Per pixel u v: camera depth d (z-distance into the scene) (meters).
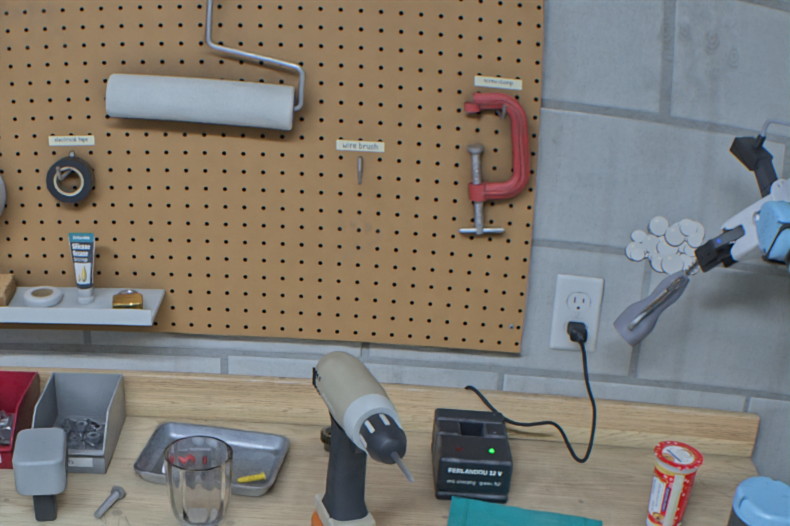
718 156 1.272
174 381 1.605
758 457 1.510
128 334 1.597
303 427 1.604
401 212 1.397
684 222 1.337
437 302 1.460
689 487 1.299
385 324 1.493
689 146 1.275
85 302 1.490
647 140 1.286
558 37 1.236
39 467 1.360
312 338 1.526
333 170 1.382
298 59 1.304
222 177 1.415
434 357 1.532
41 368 1.642
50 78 1.372
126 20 1.311
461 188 1.362
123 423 1.628
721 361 1.439
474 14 1.224
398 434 1.108
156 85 1.306
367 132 1.344
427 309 1.469
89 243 1.450
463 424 1.481
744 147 1.104
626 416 1.500
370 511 1.421
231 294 1.510
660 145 1.285
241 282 1.497
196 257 1.487
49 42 1.343
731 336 1.413
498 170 1.337
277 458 1.526
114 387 1.616
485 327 1.467
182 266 1.498
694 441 1.498
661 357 1.457
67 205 1.474
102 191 1.455
